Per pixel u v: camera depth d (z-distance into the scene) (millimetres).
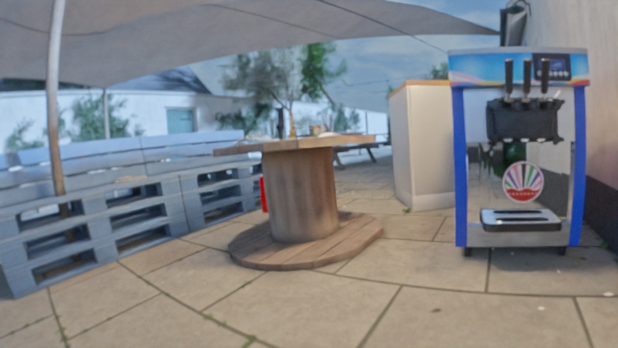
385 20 3470
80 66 1990
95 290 796
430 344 661
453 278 1006
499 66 912
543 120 910
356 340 690
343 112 13976
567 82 864
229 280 1020
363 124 16393
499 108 926
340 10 3027
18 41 883
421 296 900
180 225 1572
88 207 985
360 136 1289
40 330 453
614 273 865
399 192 2369
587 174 1470
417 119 1872
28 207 659
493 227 1003
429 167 1949
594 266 945
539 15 2450
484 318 747
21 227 729
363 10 3127
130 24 1885
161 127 5544
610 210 1101
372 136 1413
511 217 1064
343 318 792
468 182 1109
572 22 1448
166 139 1980
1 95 1879
